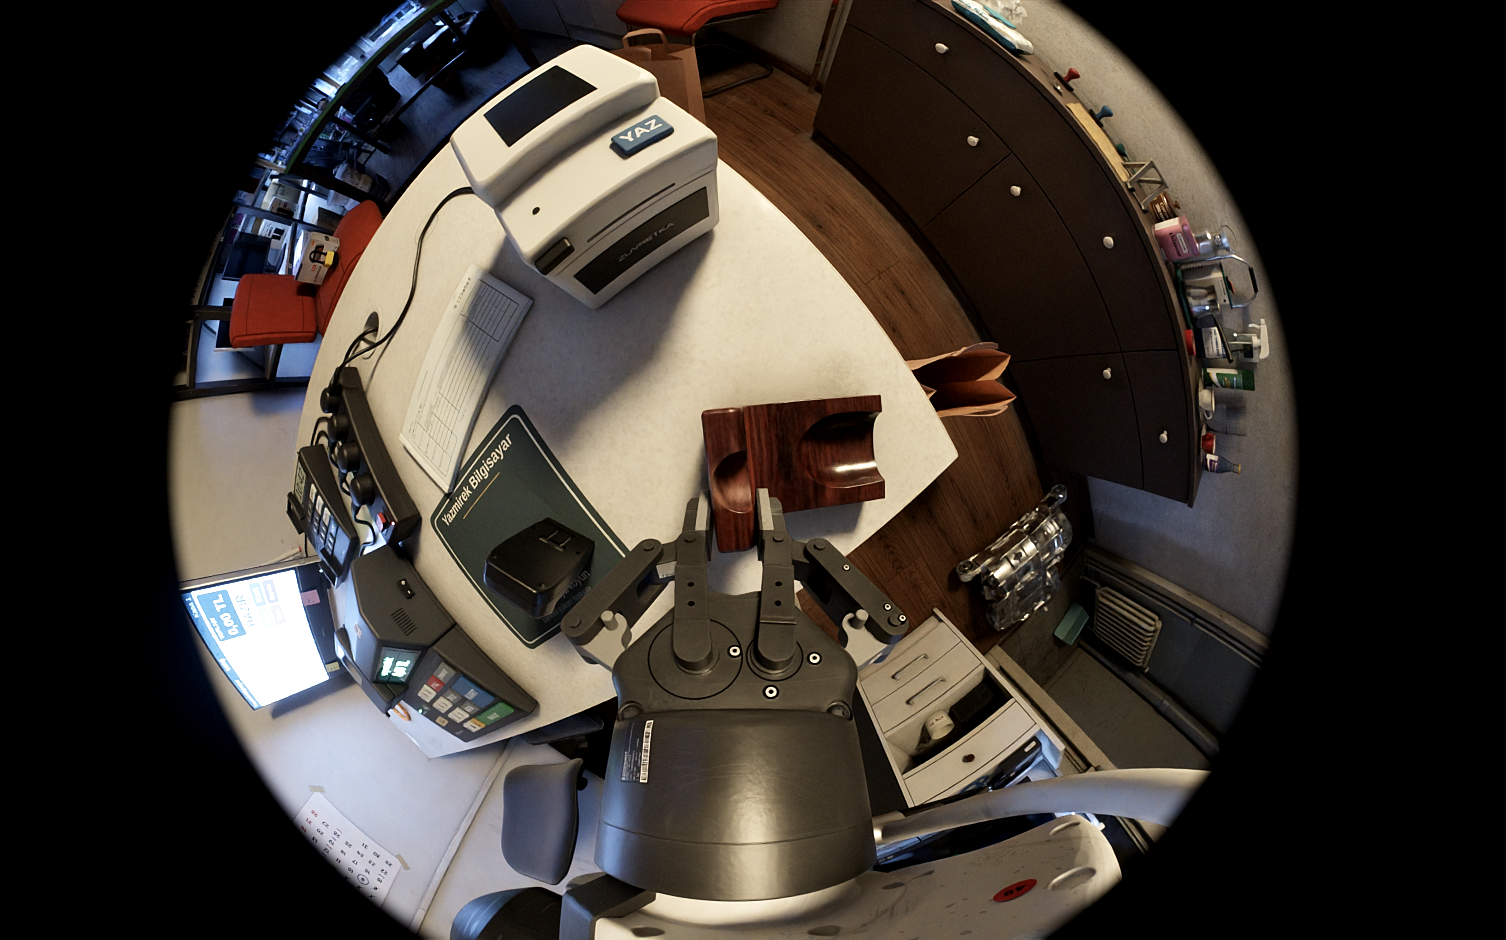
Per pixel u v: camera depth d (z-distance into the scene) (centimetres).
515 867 21.5
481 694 23.7
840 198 84.4
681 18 30.4
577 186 11.2
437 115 57.3
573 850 29.5
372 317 21.3
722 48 65.2
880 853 48.3
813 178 83.0
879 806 53.0
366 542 25.5
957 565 107.5
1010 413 97.5
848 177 82.6
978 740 52.1
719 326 22.8
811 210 85.6
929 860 32.0
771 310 22.7
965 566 99.0
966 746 53.3
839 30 35.1
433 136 62.8
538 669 28.2
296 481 17.9
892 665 102.0
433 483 24.5
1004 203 44.6
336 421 17.2
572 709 29.4
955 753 53.8
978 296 79.3
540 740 67.2
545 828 34.4
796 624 9.6
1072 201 26.4
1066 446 77.0
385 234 18.5
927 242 86.8
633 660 9.1
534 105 8.1
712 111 76.0
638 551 13.5
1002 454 100.2
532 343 22.7
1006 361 53.8
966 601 110.9
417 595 23.6
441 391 22.2
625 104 9.4
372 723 32.8
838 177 82.7
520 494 24.7
